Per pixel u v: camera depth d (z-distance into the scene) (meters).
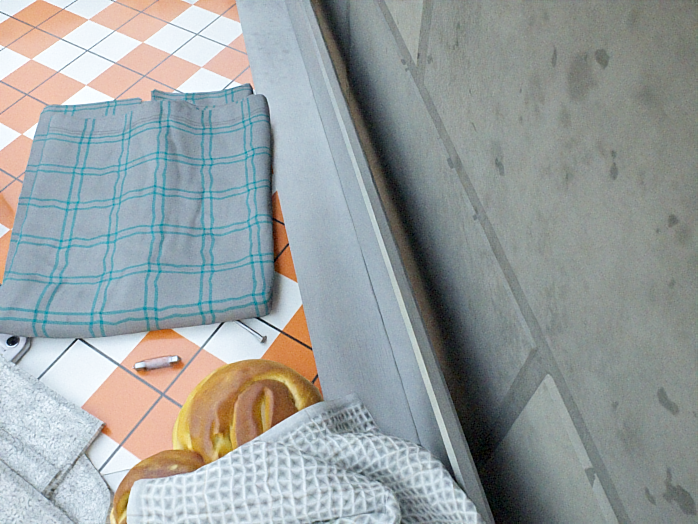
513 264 0.291
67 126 0.535
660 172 0.172
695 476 0.183
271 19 0.652
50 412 0.387
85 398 0.401
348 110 0.464
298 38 0.611
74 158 0.515
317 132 0.549
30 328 0.410
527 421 0.308
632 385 0.208
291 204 0.499
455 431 0.317
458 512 0.290
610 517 0.241
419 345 0.346
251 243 0.455
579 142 0.212
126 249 0.451
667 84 0.162
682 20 0.152
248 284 0.427
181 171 0.500
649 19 0.164
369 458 0.315
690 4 0.148
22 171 0.522
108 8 0.666
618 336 0.211
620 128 0.187
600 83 0.193
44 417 0.385
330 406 0.363
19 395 0.389
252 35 0.635
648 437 0.204
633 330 0.201
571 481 0.269
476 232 0.333
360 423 0.376
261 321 0.434
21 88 0.587
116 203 0.484
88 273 0.447
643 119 0.175
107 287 0.432
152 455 0.342
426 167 0.404
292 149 0.536
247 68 0.602
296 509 0.284
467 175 0.335
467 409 0.418
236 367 0.367
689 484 0.186
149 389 0.404
